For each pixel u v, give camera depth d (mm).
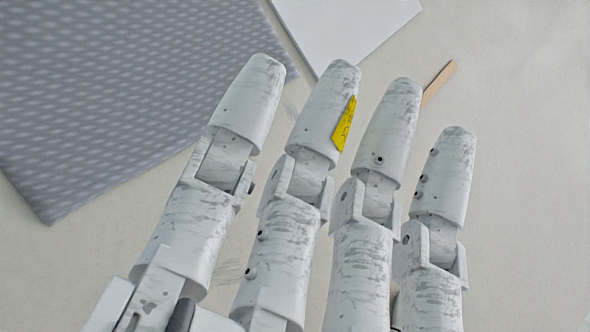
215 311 274
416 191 113
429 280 97
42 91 233
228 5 295
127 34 258
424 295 95
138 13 263
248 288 77
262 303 74
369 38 362
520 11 491
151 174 260
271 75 98
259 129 93
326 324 85
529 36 497
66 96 238
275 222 87
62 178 233
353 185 105
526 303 450
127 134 252
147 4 267
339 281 89
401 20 384
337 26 344
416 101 117
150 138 259
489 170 440
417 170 385
